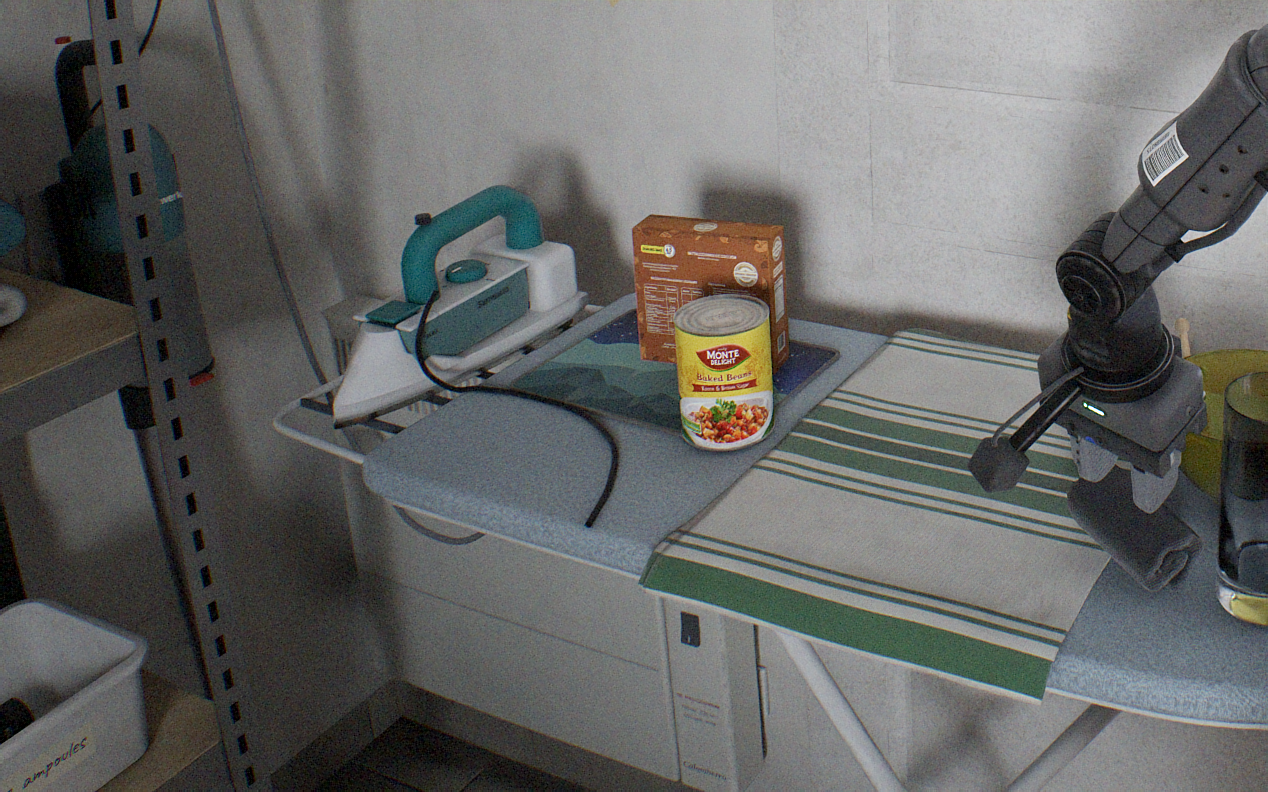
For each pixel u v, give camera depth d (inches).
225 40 60.79
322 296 67.24
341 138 65.70
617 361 46.23
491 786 68.48
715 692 59.06
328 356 63.66
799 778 63.62
